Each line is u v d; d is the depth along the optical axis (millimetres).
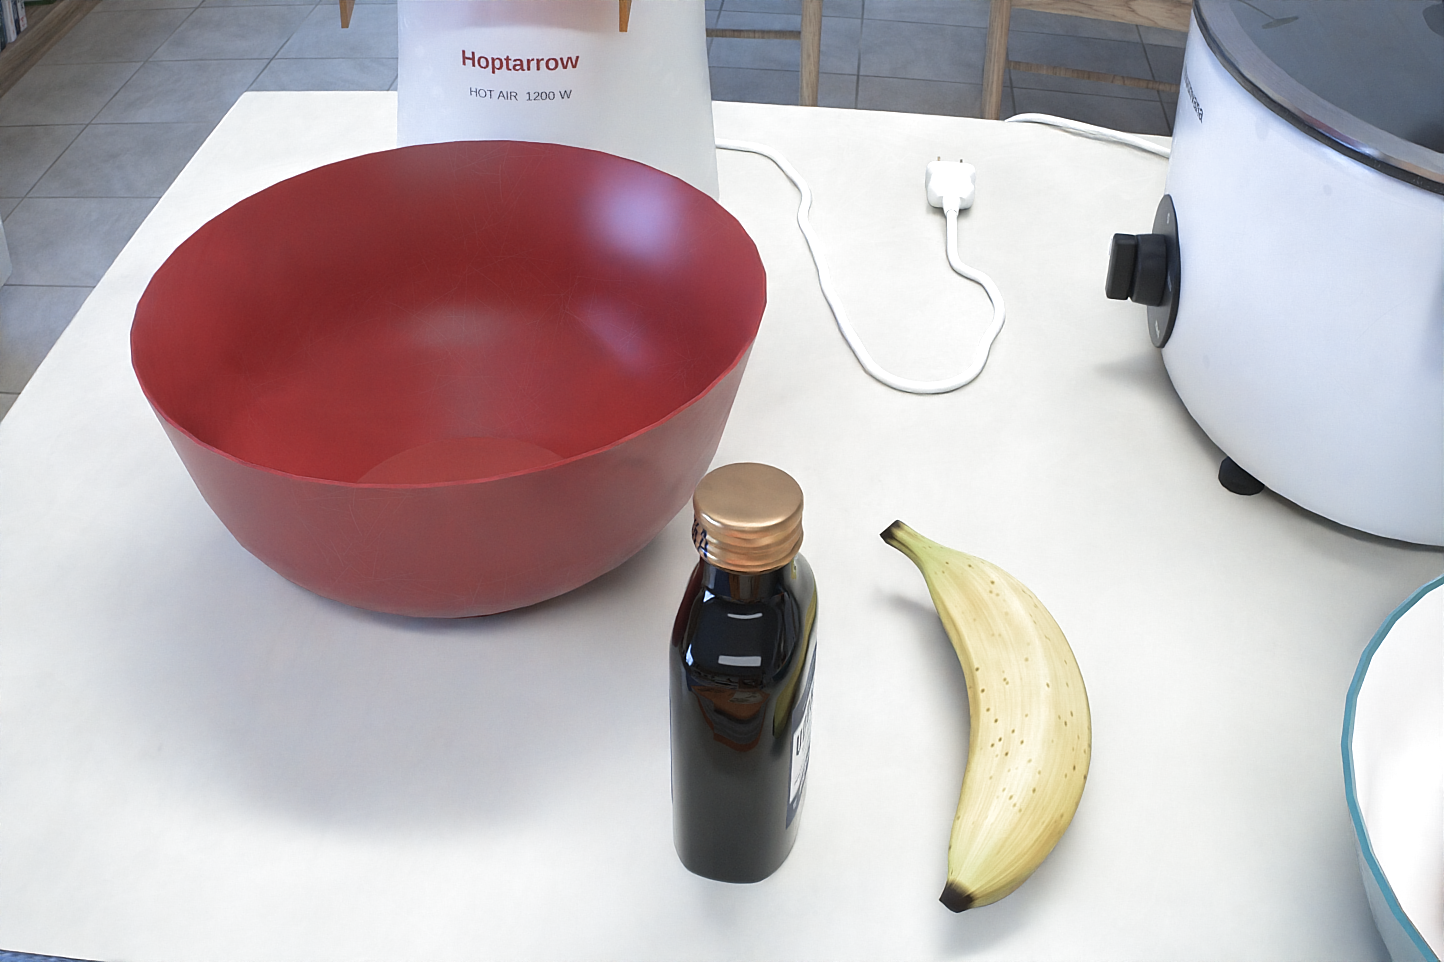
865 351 771
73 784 550
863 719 594
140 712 581
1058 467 714
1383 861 505
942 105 3101
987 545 672
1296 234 617
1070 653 584
